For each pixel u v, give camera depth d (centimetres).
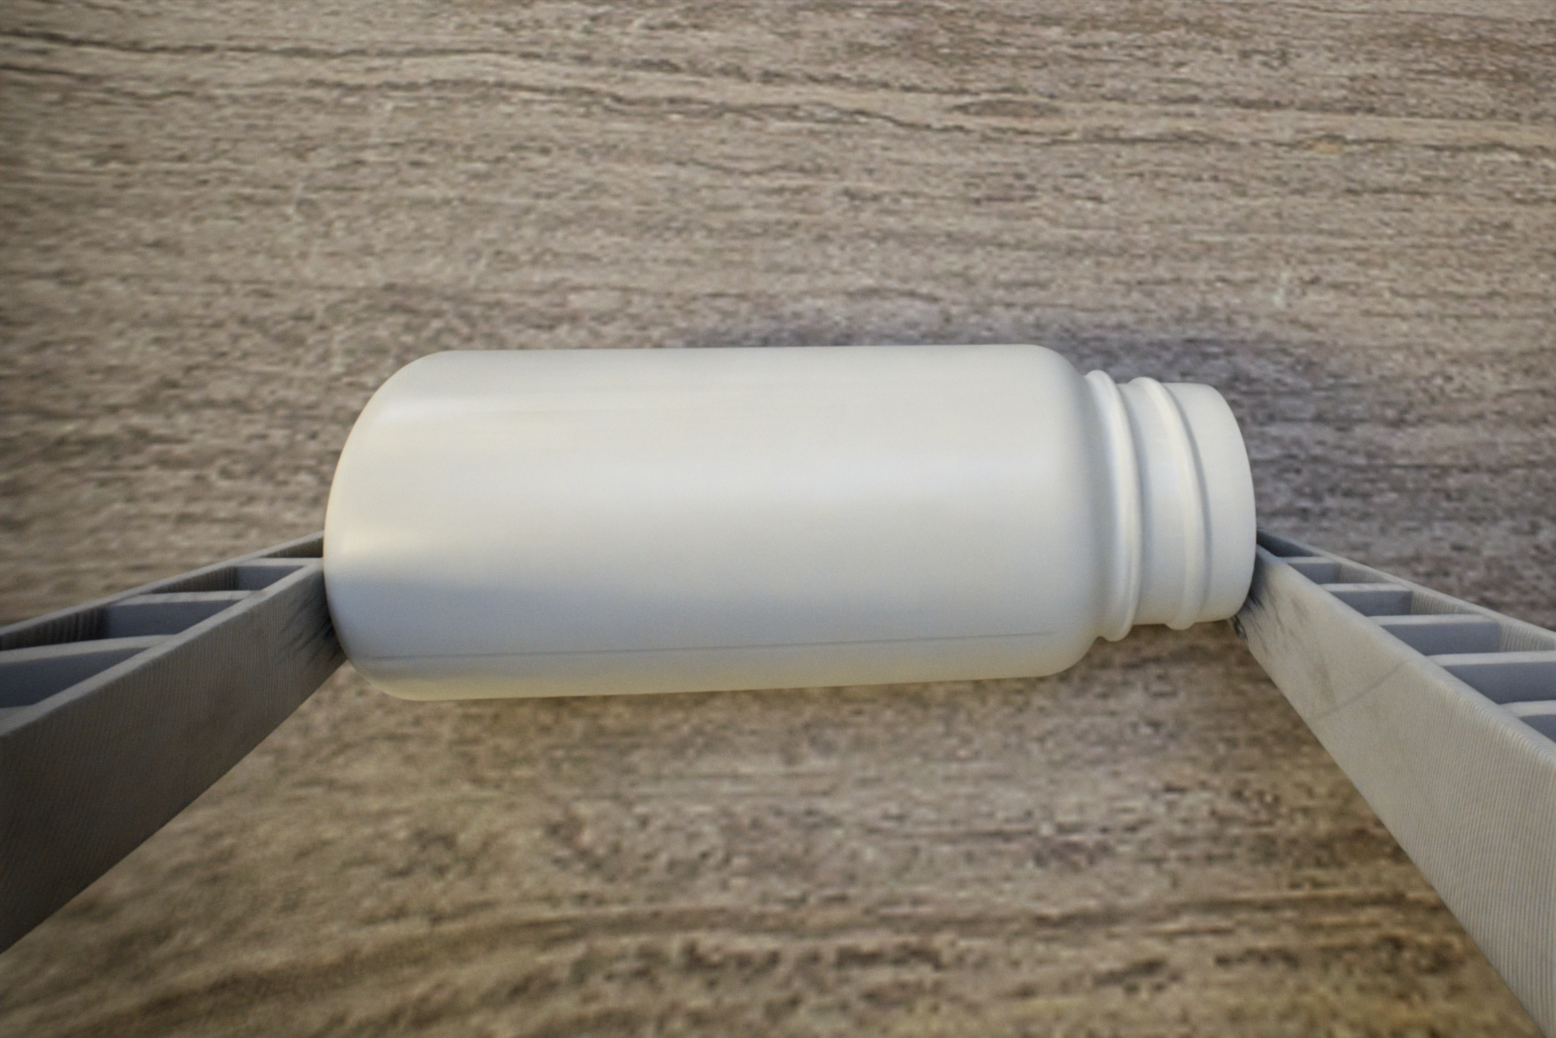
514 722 12.9
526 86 17.6
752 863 12.5
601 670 10.2
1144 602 11.3
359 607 9.5
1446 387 16.6
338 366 14.9
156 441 14.2
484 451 9.9
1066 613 10.4
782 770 13.0
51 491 13.8
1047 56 19.0
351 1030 11.6
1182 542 11.0
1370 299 17.2
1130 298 16.8
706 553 9.8
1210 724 13.8
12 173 15.9
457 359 11.2
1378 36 20.1
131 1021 11.6
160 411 14.4
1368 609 10.6
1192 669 14.1
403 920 11.9
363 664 9.8
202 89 16.9
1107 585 10.8
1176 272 17.1
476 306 15.6
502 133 17.1
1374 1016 12.4
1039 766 13.3
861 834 12.7
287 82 17.2
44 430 14.1
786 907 12.3
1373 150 18.7
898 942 12.2
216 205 16.0
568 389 10.6
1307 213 17.9
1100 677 13.9
